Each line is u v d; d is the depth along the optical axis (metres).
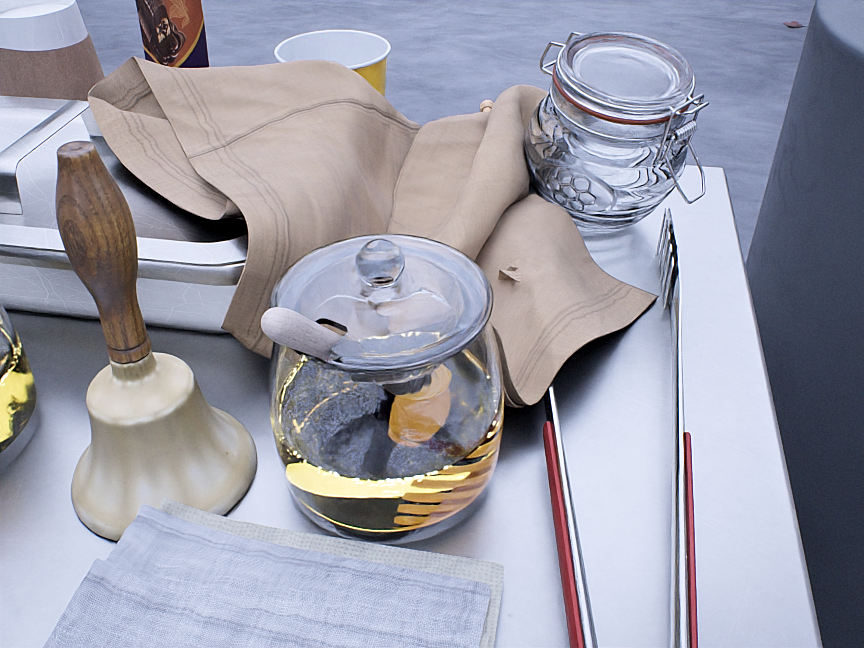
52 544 0.341
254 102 0.498
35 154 0.498
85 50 0.583
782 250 0.742
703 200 0.569
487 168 0.480
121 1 3.466
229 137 0.484
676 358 0.402
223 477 0.355
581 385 0.417
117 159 0.491
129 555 0.313
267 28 3.149
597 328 0.416
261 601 0.301
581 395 0.412
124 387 0.328
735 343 0.443
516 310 0.435
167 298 0.431
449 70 2.756
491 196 0.469
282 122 0.483
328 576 0.315
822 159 0.668
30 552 0.338
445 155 0.540
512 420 0.398
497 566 0.325
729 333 0.450
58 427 0.396
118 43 3.034
